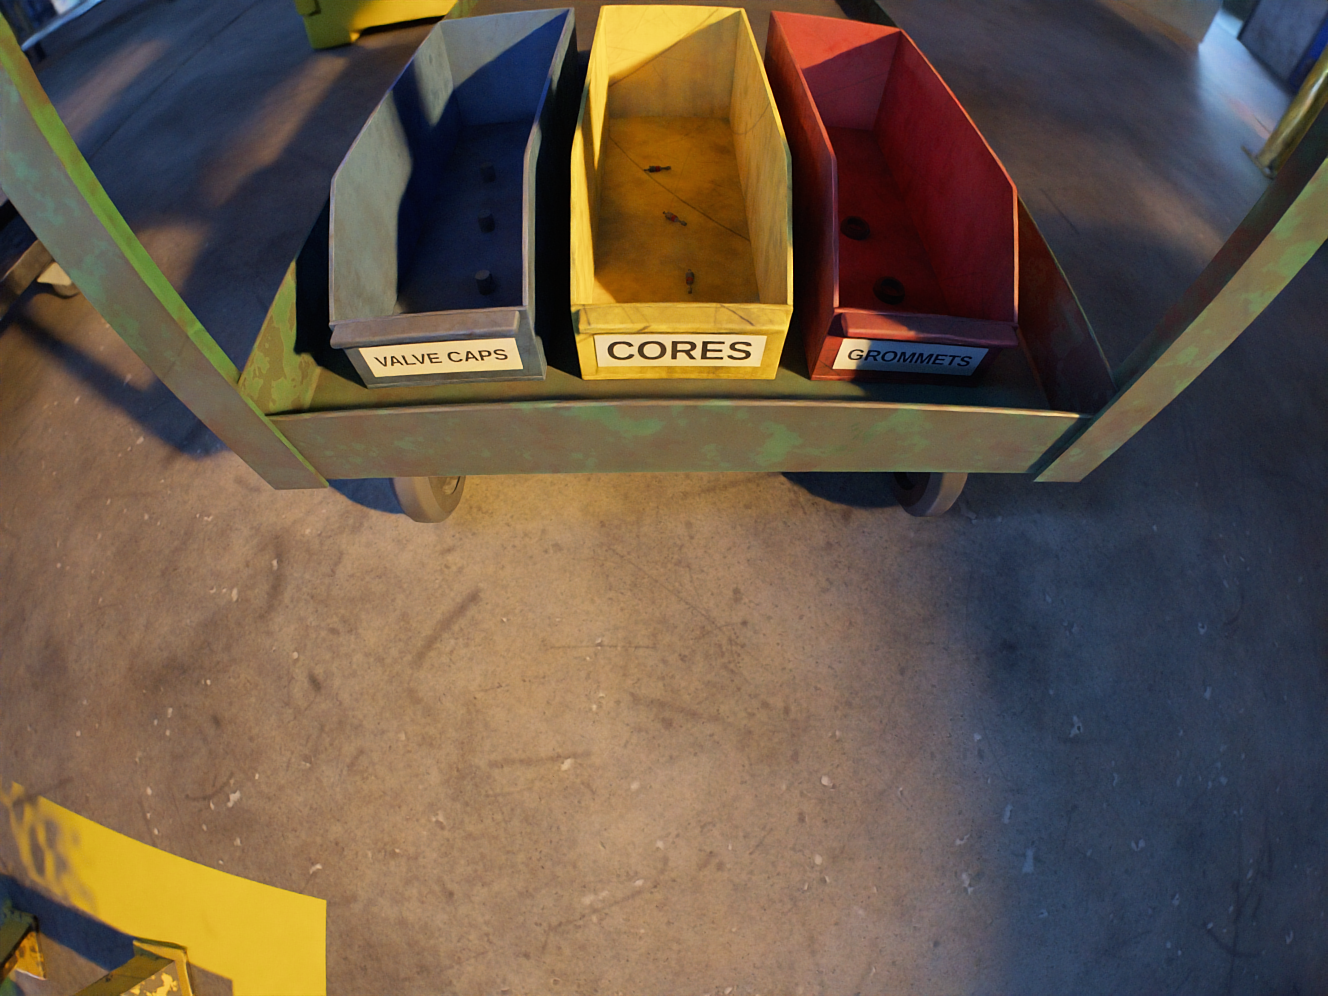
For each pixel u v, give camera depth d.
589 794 0.344
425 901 0.308
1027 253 0.325
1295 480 0.477
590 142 0.296
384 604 0.389
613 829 0.335
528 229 0.254
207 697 0.349
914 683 0.380
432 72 0.337
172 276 0.537
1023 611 0.404
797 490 0.439
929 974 0.296
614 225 0.361
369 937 0.293
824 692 0.377
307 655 0.369
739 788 0.349
